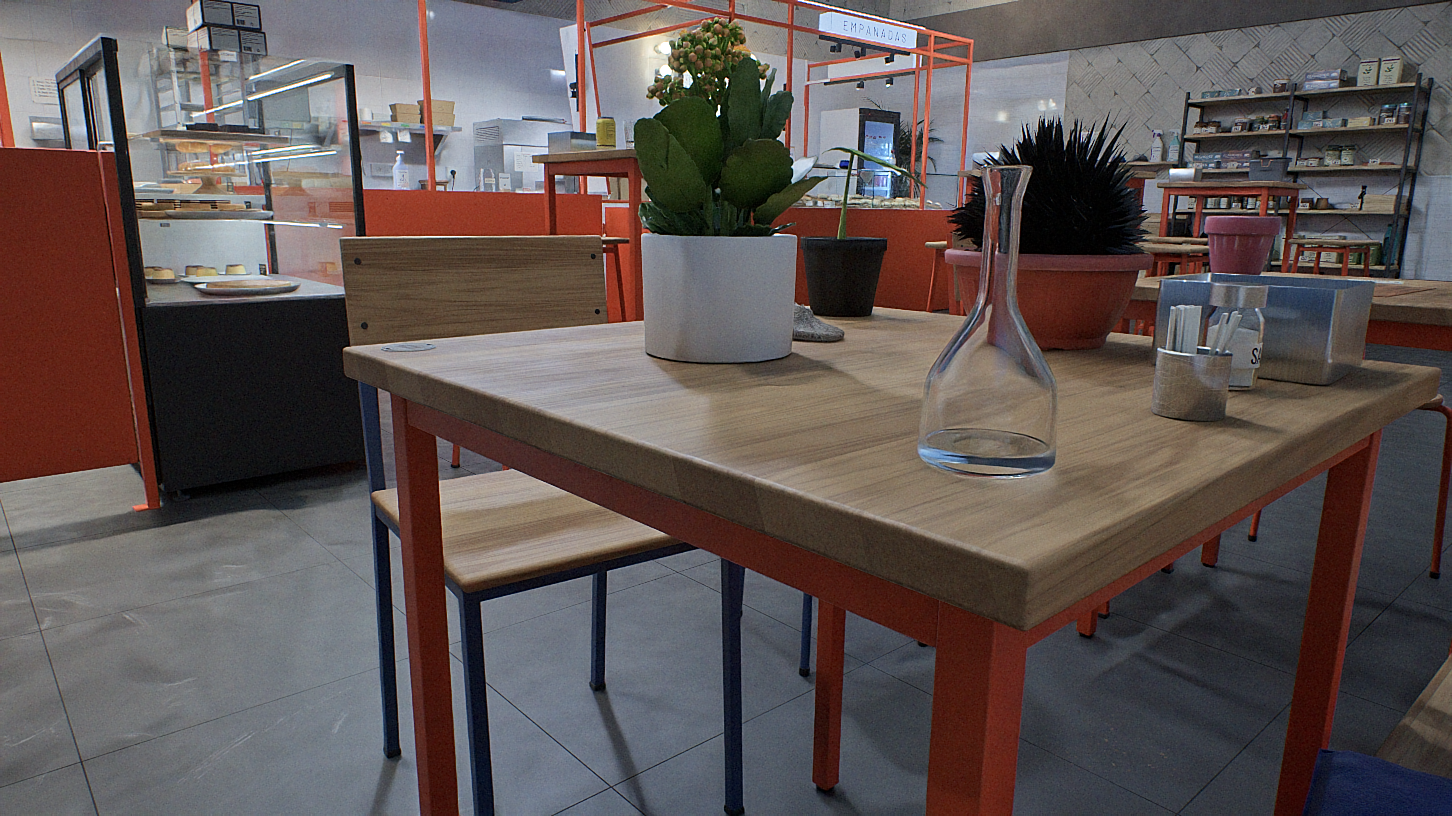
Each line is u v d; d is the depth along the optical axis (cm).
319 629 189.9
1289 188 504.3
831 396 64.2
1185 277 82.2
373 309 130.3
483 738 107.5
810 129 947.9
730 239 74.4
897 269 770.0
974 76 930.2
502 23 708.3
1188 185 504.4
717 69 70.9
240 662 175.8
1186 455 49.7
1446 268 663.8
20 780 139.2
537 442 59.5
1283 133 702.0
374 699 163.3
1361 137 691.6
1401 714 162.7
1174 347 59.1
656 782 140.7
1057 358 82.4
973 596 35.8
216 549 233.0
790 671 175.1
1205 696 167.9
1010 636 39.8
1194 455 49.7
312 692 165.3
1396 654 185.0
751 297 76.1
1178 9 773.1
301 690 166.0
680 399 62.6
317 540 240.1
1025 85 889.9
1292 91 692.1
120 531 244.9
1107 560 38.2
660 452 49.8
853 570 44.8
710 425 55.2
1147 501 41.6
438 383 69.4
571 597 207.0
